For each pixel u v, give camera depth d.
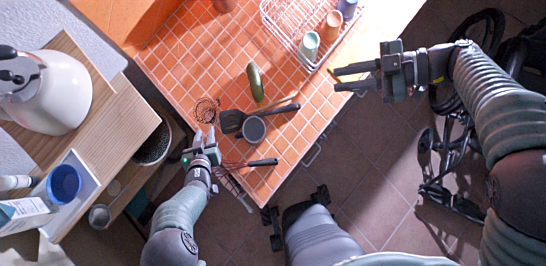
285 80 1.175
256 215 2.013
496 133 0.389
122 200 1.458
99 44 1.000
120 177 1.473
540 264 0.360
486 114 0.413
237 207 2.021
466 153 2.066
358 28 1.203
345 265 0.660
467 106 0.486
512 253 0.373
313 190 2.035
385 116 2.101
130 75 1.261
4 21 0.736
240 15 1.210
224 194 2.032
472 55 0.536
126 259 1.571
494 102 0.408
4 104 0.693
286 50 1.191
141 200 1.771
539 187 0.329
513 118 0.385
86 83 0.793
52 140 0.802
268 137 1.145
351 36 1.198
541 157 0.342
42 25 0.795
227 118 1.110
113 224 1.716
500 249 0.390
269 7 1.215
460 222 2.004
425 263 0.650
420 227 2.001
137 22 1.072
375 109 2.107
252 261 1.975
